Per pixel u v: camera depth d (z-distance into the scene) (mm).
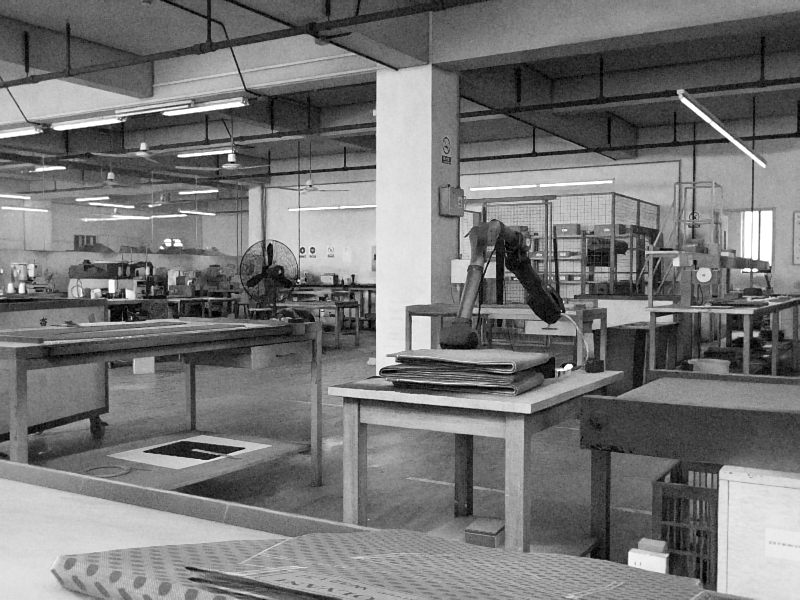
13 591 444
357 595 386
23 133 11210
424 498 3983
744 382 2438
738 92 9379
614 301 8599
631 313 8514
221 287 16177
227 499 3959
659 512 2851
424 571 488
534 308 2785
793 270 12775
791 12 6207
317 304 12115
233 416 6265
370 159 16600
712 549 2763
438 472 4506
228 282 16118
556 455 4936
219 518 907
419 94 7809
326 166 17147
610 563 654
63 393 5040
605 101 8982
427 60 7733
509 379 2143
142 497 970
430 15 7727
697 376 2523
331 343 12882
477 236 2678
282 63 8619
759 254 16597
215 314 12016
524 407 2035
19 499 878
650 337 6719
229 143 13213
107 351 3075
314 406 4197
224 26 8201
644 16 6742
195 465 3782
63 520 756
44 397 4869
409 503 3896
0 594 433
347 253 16944
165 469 3704
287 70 8588
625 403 1975
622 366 6870
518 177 15015
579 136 11782
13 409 2764
